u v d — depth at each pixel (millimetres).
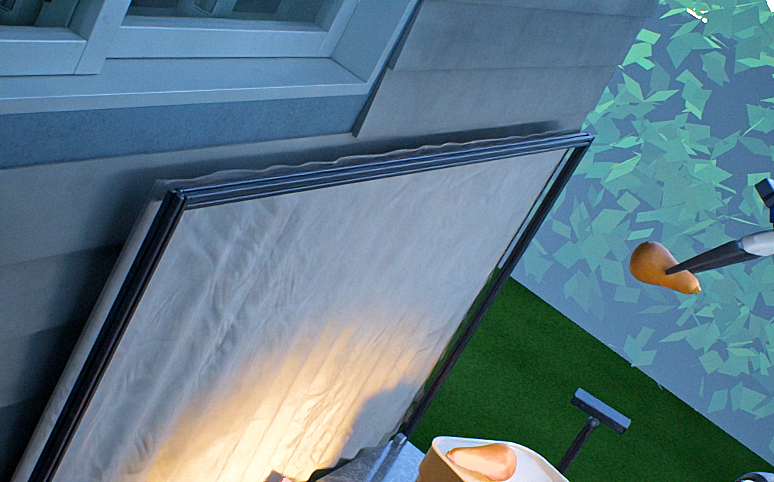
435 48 1926
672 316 6444
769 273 6056
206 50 1583
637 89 6252
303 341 2117
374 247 2123
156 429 1862
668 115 6308
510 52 2184
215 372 1899
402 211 2111
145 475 1956
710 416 6429
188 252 1622
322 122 1799
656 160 6170
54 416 1601
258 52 1685
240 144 1641
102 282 1563
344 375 2402
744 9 6437
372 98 1868
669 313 6449
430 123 2087
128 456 1863
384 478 2743
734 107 6158
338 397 2451
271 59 1719
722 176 6088
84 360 1571
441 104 2083
